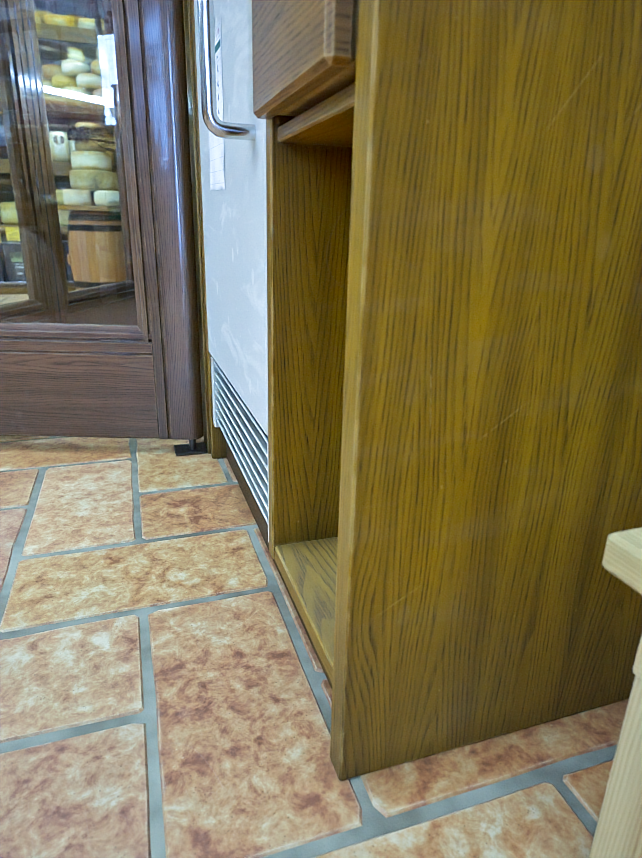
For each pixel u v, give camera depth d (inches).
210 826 16.56
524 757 18.94
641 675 11.55
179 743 19.16
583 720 20.43
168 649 23.35
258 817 16.84
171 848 15.95
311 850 16.05
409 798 17.48
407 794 17.60
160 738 19.33
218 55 26.71
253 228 22.87
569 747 19.34
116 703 20.68
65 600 26.21
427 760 18.75
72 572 28.30
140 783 17.76
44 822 16.55
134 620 25.01
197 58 32.96
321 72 12.90
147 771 18.22
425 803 17.39
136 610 25.77
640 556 11.08
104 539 31.29
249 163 22.57
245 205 23.93
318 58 12.54
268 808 17.11
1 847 15.87
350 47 12.18
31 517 33.57
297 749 19.05
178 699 20.93
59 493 36.43
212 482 38.48
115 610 25.63
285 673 22.25
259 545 31.20
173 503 35.49
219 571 28.67
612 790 12.70
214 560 29.59
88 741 19.15
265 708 20.63
